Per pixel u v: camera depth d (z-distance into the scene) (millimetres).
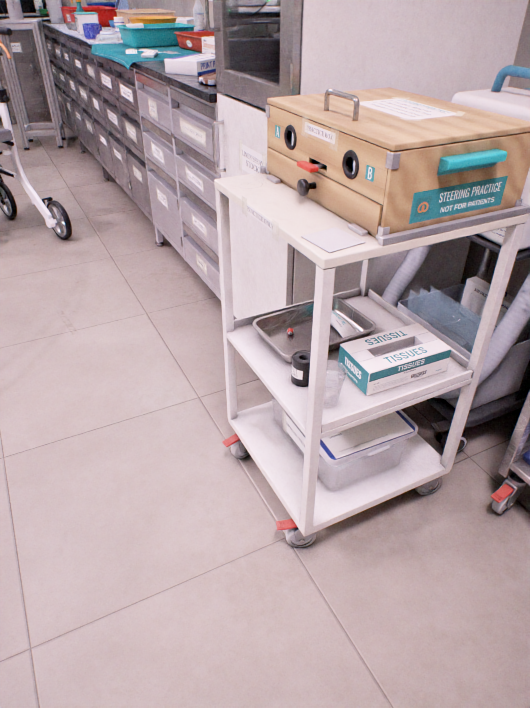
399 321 1333
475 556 1258
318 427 988
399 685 1027
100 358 1911
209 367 1867
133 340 2006
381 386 1098
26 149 4213
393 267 1623
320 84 1205
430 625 1123
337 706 997
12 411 1677
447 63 1326
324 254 792
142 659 1066
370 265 1386
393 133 799
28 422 1635
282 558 1253
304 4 1097
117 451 1536
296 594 1180
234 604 1161
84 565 1237
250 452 1372
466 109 949
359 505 1219
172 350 1952
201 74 1858
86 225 2936
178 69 1864
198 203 1960
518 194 917
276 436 1402
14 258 2591
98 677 1038
